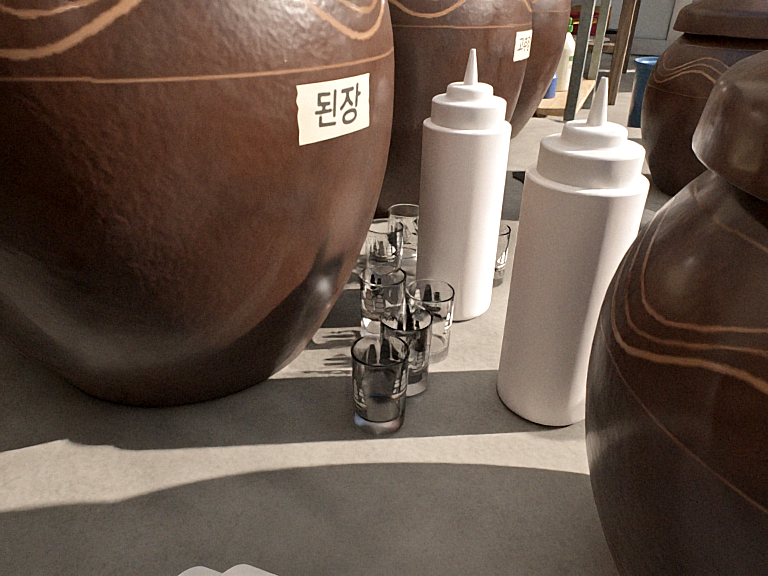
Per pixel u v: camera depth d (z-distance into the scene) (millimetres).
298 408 468
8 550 348
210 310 372
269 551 351
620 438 235
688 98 840
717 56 812
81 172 294
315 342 554
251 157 324
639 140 1305
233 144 315
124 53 276
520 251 413
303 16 318
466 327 583
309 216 373
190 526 366
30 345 390
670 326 210
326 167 365
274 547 354
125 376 407
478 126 501
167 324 367
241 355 426
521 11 711
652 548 225
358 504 384
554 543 360
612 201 361
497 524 372
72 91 276
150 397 441
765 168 181
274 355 459
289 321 431
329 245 408
